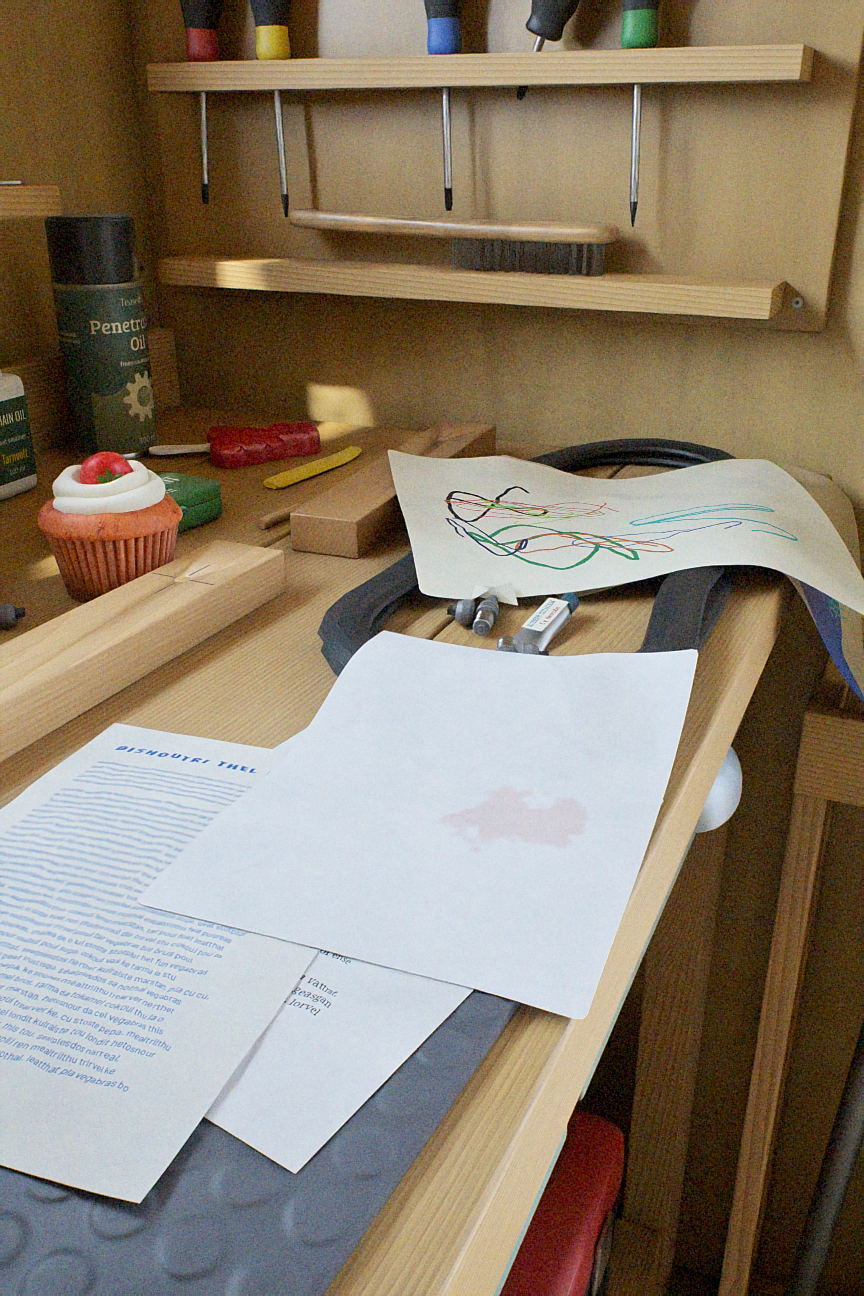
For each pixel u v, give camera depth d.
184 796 0.425
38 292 0.914
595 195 0.840
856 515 0.868
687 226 0.822
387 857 0.388
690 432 0.896
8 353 0.896
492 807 0.424
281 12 0.855
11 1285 0.246
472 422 0.969
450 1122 0.291
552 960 0.341
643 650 0.516
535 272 0.855
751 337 0.850
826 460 0.861
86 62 0.919
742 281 0.800
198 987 0.329
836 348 0.829
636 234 0.839
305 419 1.035
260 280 0.917
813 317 0.811
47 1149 0.277
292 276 0.904
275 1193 0.267
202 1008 0.321
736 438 0.883
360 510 0.685
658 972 0.960
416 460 0.776
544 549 0.651
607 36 0.797
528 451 0.906
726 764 0.635
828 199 0.779
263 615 0.598
